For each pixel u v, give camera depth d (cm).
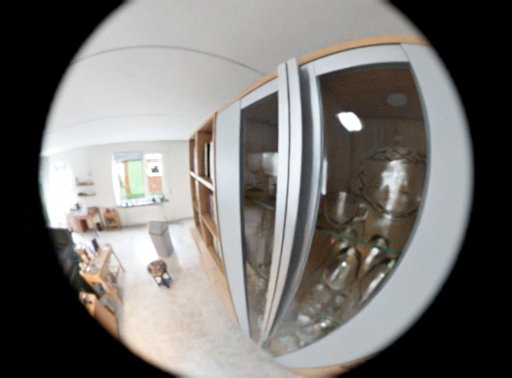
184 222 354.9
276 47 42.6
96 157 172.3
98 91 29.2
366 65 9.4
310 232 20.0
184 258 205.3
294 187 18.8
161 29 18.8
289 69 16.7
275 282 23.3
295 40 36.0
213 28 28.1
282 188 20.7
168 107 106.2
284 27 28.8
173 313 79.7
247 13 21.9
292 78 16.6
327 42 32.1
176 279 146.8
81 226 101.9
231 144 40.2
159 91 70.7
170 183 345.8
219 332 70.6
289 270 23.8
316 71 15.8
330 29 23.6
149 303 76.6
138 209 272.6
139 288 93.1
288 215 20.0
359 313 8.6
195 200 118.8
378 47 6.2
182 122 170.7
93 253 55.4
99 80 21.6
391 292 5.9
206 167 79.3
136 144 263.0
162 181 338.8
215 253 85.7
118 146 223.9
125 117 95.1
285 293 24.7
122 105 67.1
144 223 290.9
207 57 47.7
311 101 17.9
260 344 38.4
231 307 74.5
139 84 51.3
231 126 39.6
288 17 22.8
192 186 120.4
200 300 118.7
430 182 5.1
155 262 130.2
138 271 126.7
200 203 88.2
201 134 83.0
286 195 20.3
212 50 42.8
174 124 175.0
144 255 174.1
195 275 168.1
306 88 18.1
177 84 68.7
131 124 125.4
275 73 22.9
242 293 47.8
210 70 60.5
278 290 22.5
